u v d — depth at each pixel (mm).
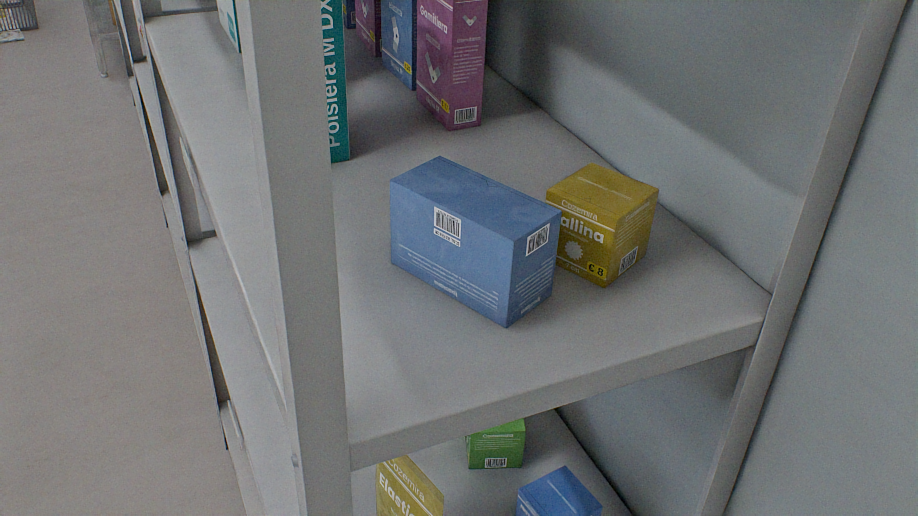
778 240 720
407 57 1063
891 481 659
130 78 3292
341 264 741
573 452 1134
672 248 781
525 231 632
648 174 881
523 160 924
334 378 519
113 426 1884
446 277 696
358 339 655
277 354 637
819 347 702
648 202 718
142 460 1803
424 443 596
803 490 758
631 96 880
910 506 647
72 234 2545
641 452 1019
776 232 720
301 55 392
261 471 1089
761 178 724
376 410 590
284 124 408
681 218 843
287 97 401
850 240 646
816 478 739
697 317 693
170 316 2224
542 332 669
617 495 1075
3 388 1975
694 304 708
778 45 673
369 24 1172
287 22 380
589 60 941
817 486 740
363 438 567
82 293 2297
